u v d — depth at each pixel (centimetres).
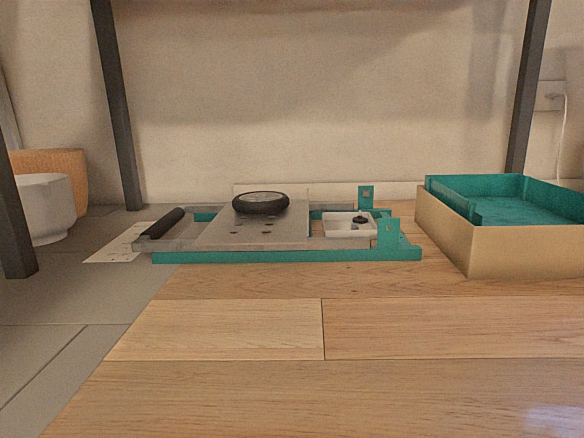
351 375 44.1
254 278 70.0
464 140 119.9
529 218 78.5
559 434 35.6
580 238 64.3
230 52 113.5
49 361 48.2
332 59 113.5
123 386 43.3
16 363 47.8
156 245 76.6
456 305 58.9
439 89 115.3
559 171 122.2
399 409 38.9
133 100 118.5
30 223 85.4
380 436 35.8
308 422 37.7
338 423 37.4
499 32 110.0
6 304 62.7
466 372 44.0
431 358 46.8
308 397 41.0
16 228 69.9
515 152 111.0
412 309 58.1
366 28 110.6
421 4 108.3
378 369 45.0
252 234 78.8
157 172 125.6
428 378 43.2
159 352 49.2
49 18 111.9
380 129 119.5
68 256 83.0
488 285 64.8
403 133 119.7
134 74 116.1
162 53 114.1
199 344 50.7
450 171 123.1
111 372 45.7
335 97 116.9
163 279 70.5
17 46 114.5
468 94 115.6
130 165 115.0
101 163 125.1
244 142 121.8
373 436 35.8
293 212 94.4
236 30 111.6
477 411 38.4
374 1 108.3
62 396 42.0
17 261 70.8
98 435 36.8
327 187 124.6
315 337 51.6
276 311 58.5
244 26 111.2
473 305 58.7
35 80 117.4
